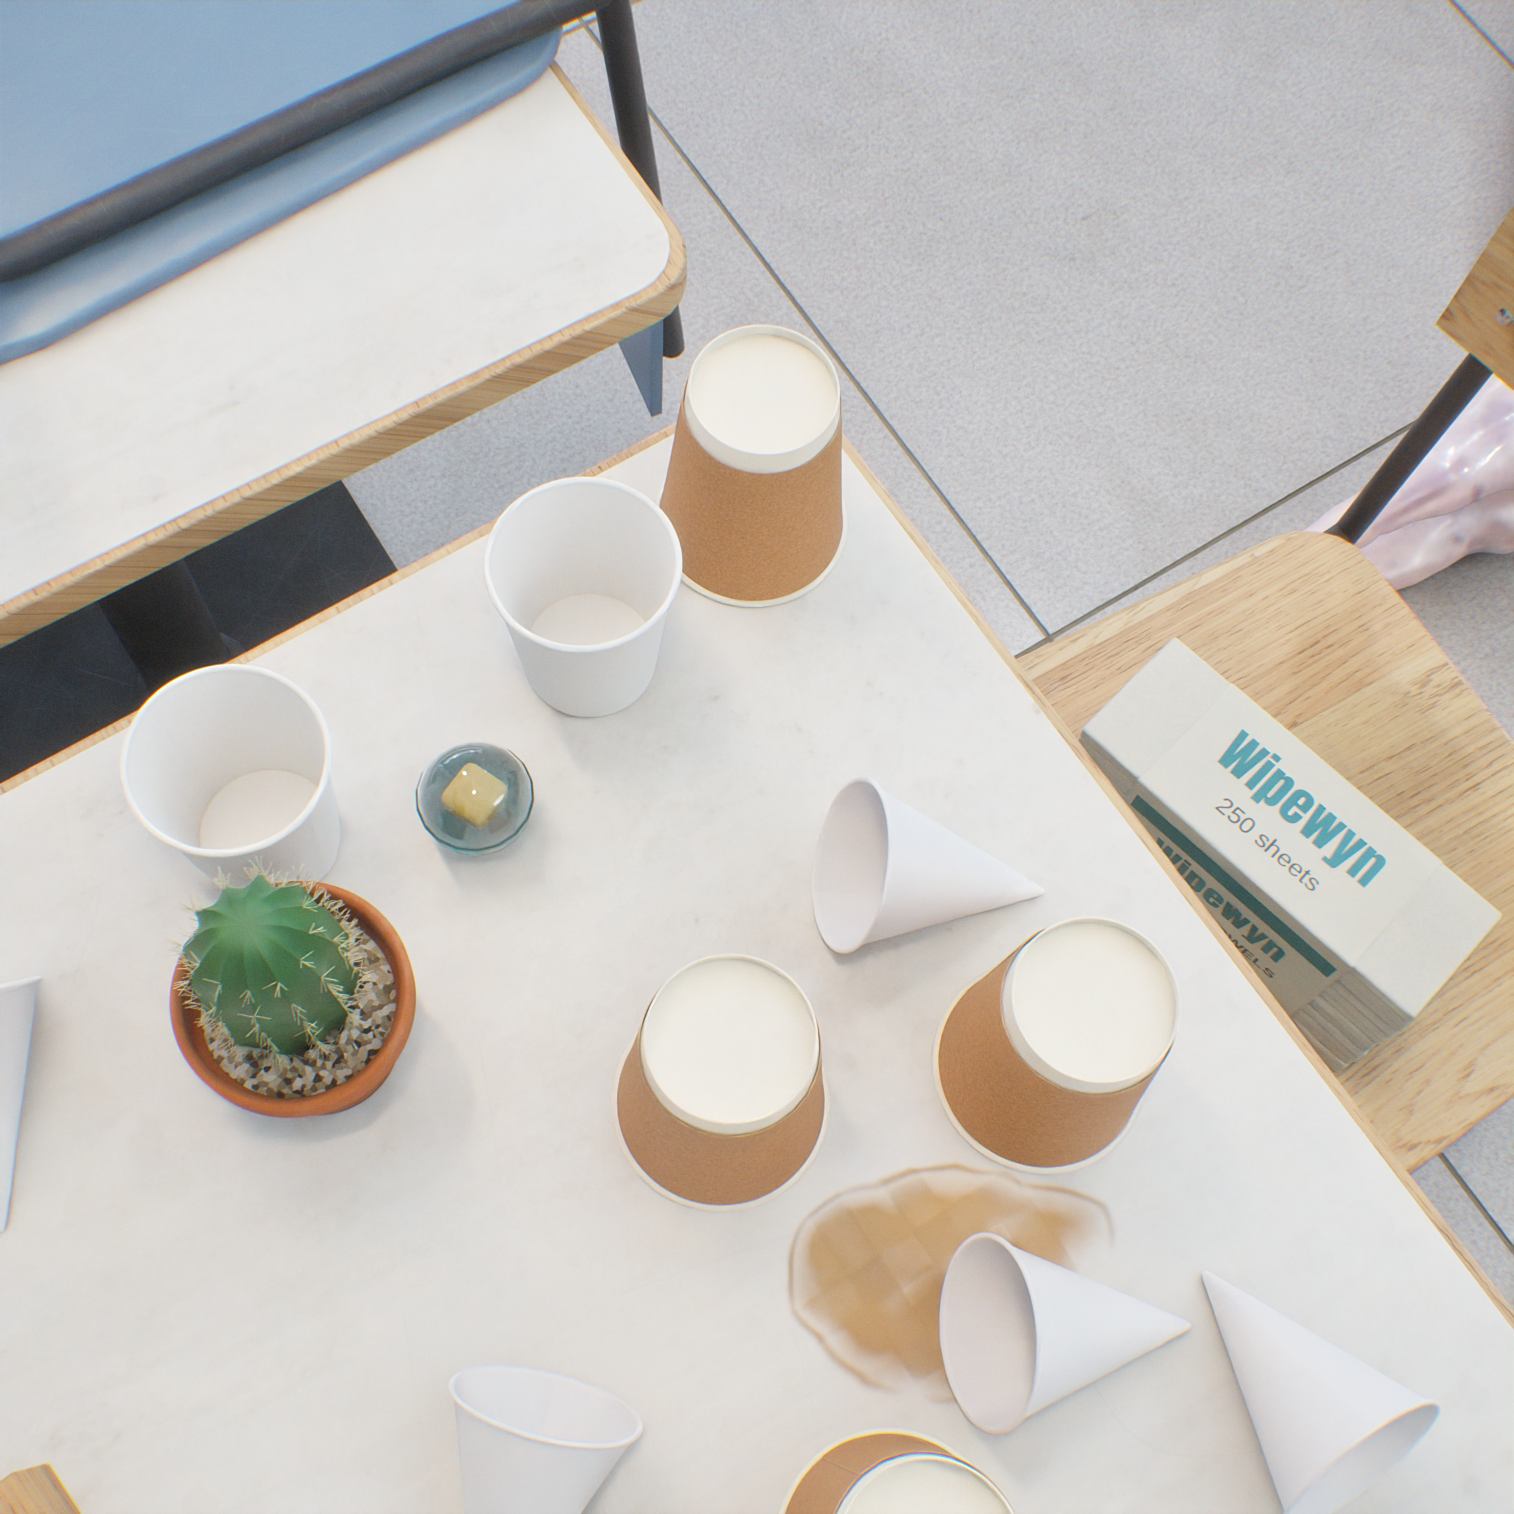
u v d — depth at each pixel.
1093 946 0.701
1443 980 0.989
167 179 0.890
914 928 0.781
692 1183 0.736
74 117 0.924
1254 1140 0.784
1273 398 1.805
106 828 0.805
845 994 0.797
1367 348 1.832
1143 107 1.925
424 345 0.902
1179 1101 0.788
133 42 0.943
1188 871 1.052
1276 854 1.009
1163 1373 0.748
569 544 0.813
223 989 0.633
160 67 0.938
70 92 0.930
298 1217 0.751
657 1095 0.675
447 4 0.963
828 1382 0.739
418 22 0.958
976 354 1.804
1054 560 1.727
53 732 1.594
